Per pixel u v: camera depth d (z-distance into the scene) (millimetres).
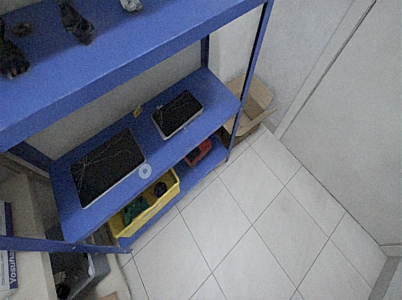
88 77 253
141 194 922
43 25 313
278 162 1122
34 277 412
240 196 1024
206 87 750
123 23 316
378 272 857
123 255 888
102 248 624
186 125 660
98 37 297
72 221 506
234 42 881
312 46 748
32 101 232
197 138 634
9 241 320
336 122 808
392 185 729
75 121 566
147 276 848
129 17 326
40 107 227
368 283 837
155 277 846
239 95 1180
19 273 416
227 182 1062
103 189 540
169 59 670
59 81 249
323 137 899
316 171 1040
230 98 721
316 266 867
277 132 1158
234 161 1126
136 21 319
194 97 700
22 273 416
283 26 815
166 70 693
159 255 888
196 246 907
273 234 933
